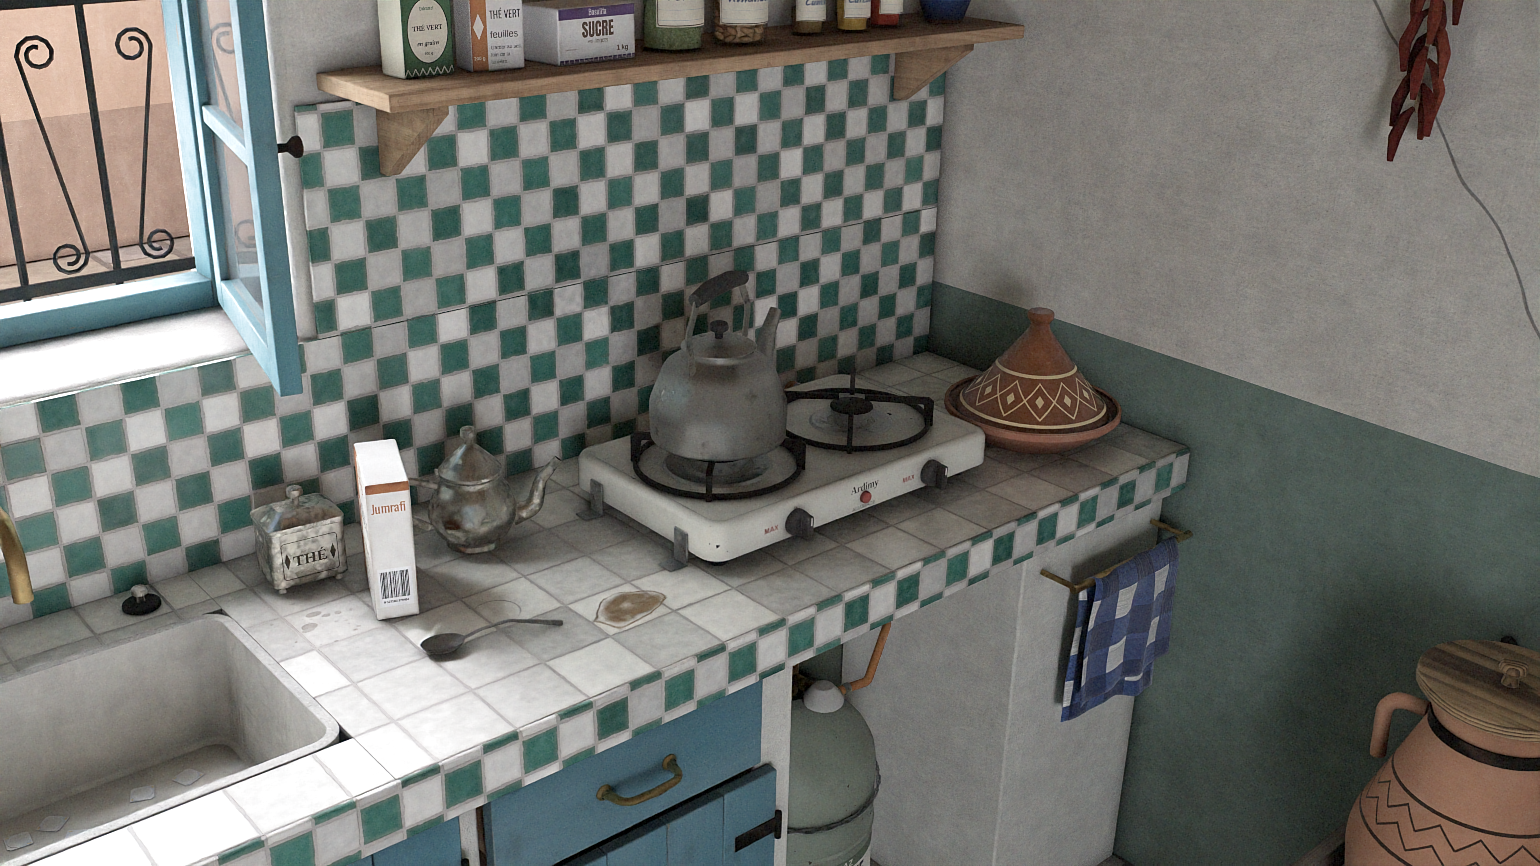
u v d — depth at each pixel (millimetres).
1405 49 1947
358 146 1942
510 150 2097
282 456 2009
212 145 1952
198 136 1972
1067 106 2461
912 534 2118
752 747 1946
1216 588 2467
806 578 1990
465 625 1858
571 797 1752
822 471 2140
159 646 1827
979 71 2587
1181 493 2475
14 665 1748
